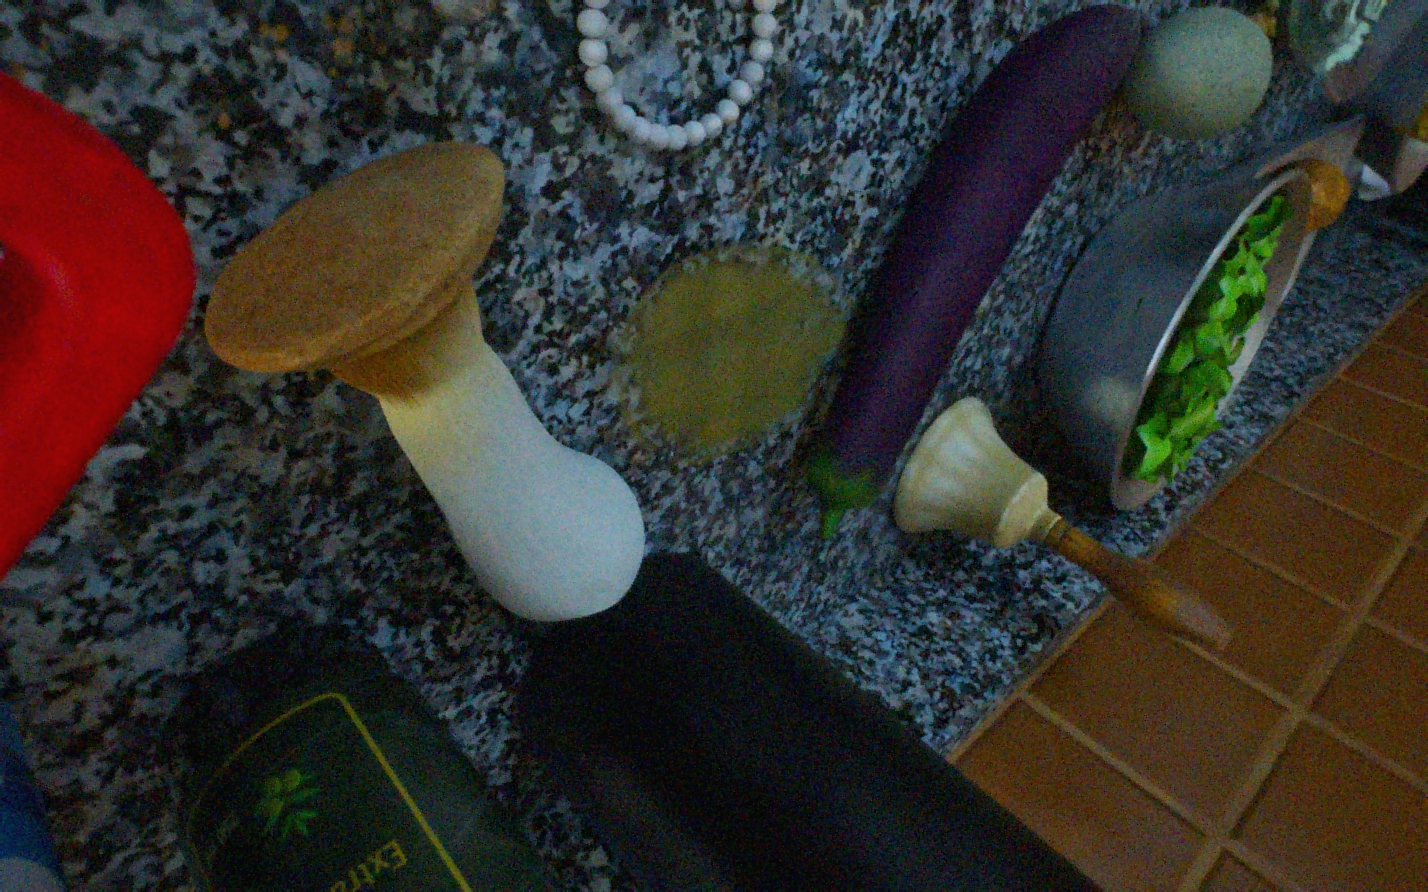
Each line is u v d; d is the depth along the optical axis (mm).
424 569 259
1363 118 678
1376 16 514
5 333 66
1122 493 526
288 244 162
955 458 450
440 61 195
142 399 184
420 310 155
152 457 190
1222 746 435
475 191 163
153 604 205
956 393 458
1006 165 316
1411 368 789
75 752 209
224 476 203
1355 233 1021
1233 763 427
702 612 301
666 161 253
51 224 61
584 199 239
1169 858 384
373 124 191
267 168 180
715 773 259
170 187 170
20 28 145
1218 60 383
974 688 430
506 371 203
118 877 233
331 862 180
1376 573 552
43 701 198
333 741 202
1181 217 444
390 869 178
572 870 342
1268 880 379
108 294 65
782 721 266
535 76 213
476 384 192
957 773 268
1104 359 449
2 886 142
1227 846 391
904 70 310
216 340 155
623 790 273
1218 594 526
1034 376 523
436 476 202
